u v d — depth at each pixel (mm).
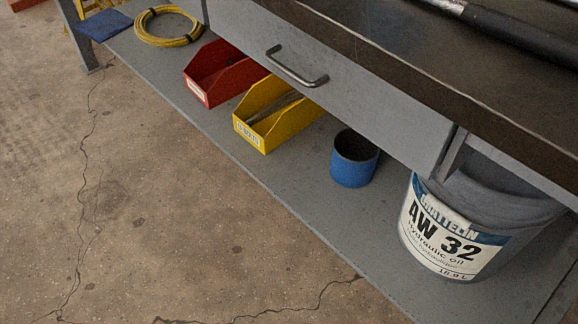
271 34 663
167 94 1406
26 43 1954
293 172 1201
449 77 447
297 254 1286
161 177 1470
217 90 1327
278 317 1168
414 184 901
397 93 531
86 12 2002
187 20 1675
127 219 1364
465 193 748
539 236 1071
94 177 1470
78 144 1566
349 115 627
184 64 1503
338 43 526
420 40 487
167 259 1277
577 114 412
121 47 1566
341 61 576
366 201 1139
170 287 1222
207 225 1350
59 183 1455
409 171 1202
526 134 402
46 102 1707
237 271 1252
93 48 1922
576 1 520
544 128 400
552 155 394
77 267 1261
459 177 732
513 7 530
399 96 531
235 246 1303
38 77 1803
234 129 1302
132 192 1430
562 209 743
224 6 720
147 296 1206
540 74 449
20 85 1772
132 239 1319
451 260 914
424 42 485
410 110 530
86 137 1587
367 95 574
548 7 530
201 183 1453
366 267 1020
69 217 1370
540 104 421
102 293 1211
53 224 1354
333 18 516
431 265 972
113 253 1290
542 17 516
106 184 1451
